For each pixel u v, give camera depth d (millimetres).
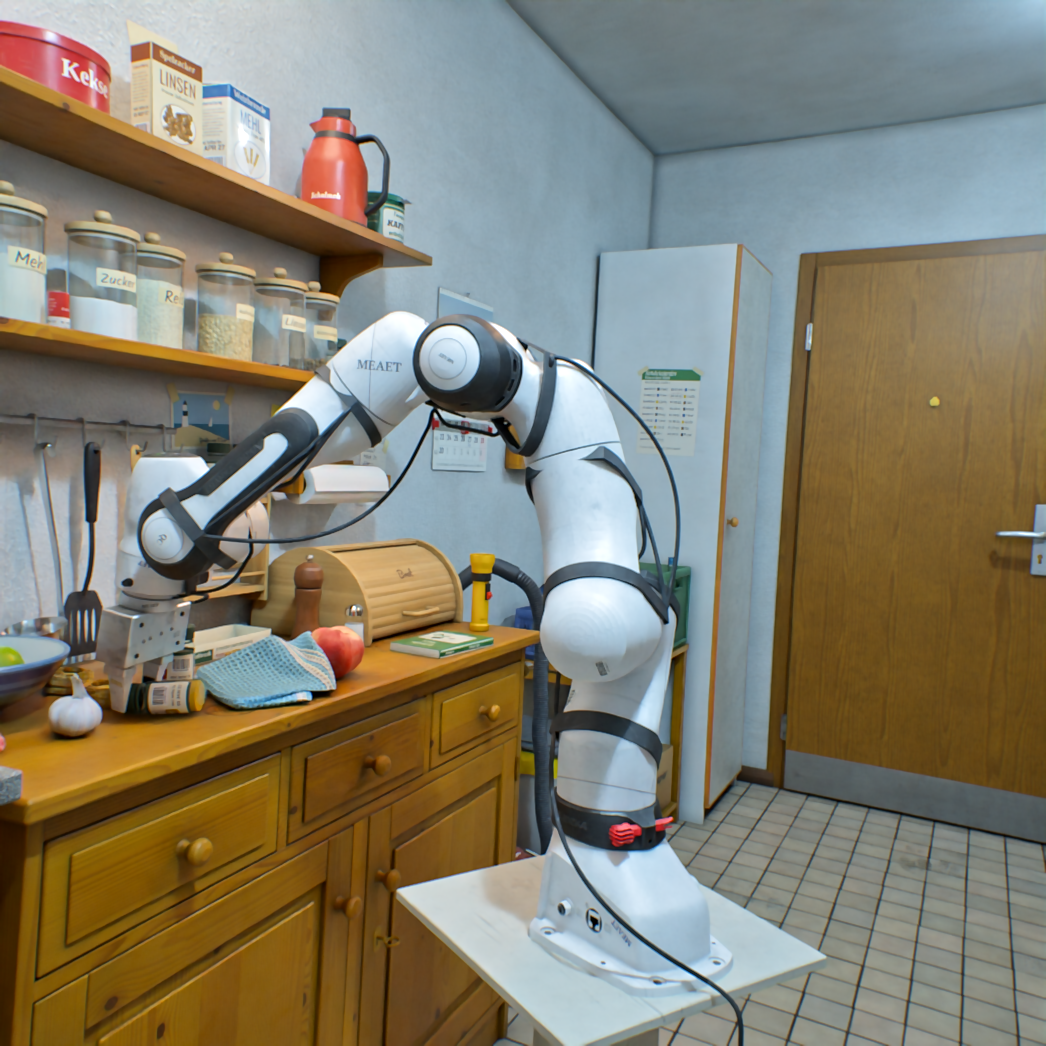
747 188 3741
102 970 1086
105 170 1507
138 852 1107
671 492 3323
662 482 3336
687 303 3278
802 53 2950
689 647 3313
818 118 3455
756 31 2817
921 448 3471
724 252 3218
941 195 3449
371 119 2172
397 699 1583
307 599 1727
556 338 3158
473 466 2694
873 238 3548
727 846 3145
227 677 1392
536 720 2264
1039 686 3340
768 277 3575
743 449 3428
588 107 3260
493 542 2849
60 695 1350
